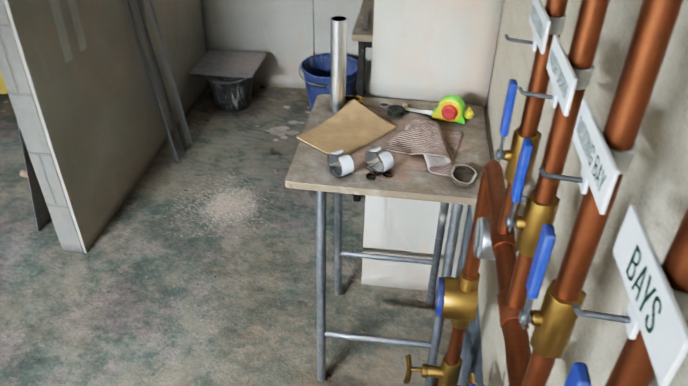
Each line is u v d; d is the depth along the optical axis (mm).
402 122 1502
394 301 2028
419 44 1543
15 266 2134
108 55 2224
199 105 3185
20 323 1912
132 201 2471
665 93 485
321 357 1678
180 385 1734
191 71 2968
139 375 1759
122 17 2301
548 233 445
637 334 312
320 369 1708
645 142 519
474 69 1563
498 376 1098
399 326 1936
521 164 564
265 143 2869
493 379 1145
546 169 564
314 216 2407
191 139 2832
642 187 517
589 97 696
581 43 486
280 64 3300
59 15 1880
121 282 2079
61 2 1885
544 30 583
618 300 549
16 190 2523
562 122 531
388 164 1288
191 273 2124
